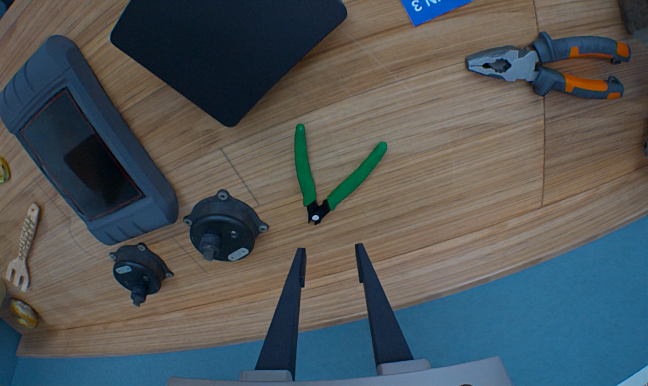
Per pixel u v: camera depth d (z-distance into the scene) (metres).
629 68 0.262
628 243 0.323
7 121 0.231
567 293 0.328
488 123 0.318
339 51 0.269
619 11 0.220
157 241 0.409
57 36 0.212
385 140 0.329
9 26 0.198
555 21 0.241
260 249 0.424
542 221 0.386
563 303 0.323
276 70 0.237
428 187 0.371
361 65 0.278
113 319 0.550
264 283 0.472
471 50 0.268
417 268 0.418
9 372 0.571
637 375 0.220
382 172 0.355
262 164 0.341
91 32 0.229
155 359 0.482
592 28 0.239
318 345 0.413
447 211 0.396
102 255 0.425
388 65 0.278
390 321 0.149
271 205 0.377
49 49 0.201
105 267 0.444
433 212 0.396
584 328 0.291
